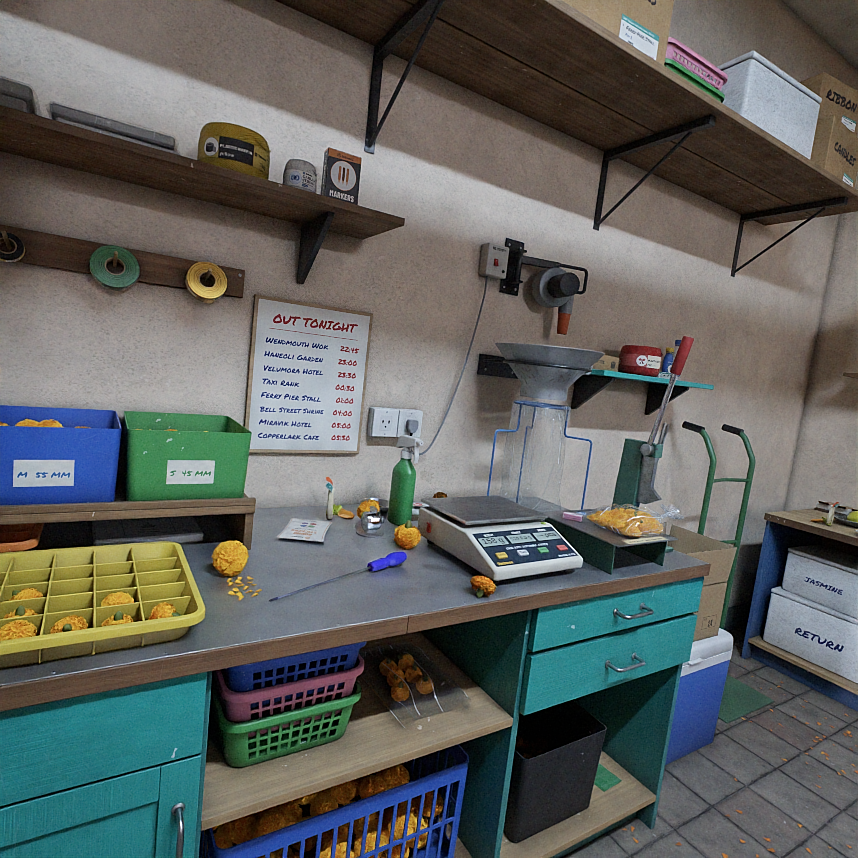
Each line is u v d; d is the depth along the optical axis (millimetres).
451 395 1774
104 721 728
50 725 695
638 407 2285
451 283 1709
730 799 1716
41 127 938
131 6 1177
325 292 1500
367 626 912
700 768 1844
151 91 1220
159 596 879
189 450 1099
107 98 1180
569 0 1323
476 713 1185
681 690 1809
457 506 1335
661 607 1385
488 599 1063
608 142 1882
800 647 2515
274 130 1368
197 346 1350
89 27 1145
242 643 806
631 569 1337
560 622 1187
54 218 1163
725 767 1863
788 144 1896
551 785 1364
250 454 1460
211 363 1373
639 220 2115
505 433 1921
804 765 1921
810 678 2465
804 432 3034
